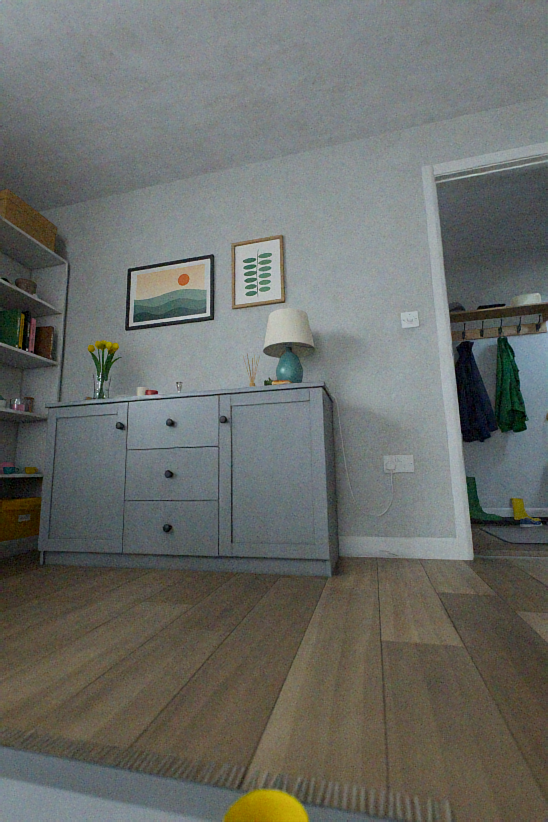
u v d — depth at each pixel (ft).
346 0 5.185
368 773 1.728
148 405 5.972
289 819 1.390
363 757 1.825
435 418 6.240
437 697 2.294
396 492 6.215
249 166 7.865
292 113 6.793
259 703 2.275
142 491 5.772
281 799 1.424
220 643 3.102
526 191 8.834
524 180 8.496
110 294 8.245
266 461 5.395
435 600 4.009
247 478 5.425
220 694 2.377
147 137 7.207
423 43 5.727
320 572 5.065
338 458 6.526
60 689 2.475
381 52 5.837
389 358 6.570
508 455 10.417
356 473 6.416
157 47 5.700
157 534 5.606
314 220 7.316
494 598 4.030
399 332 6.595
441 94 6.510
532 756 1.807
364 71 6.108
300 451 5.297
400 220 6.895
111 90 6.318
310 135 7.243
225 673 2.628
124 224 8.441
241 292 7.439
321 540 5.023
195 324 7.614
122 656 2.912
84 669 2.727
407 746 1.891
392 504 6.203
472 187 8.671
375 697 2.309
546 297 10.783
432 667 2.645
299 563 5.149
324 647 2.986
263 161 7.800
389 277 6.786
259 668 2.685
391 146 7.156
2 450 7.772
